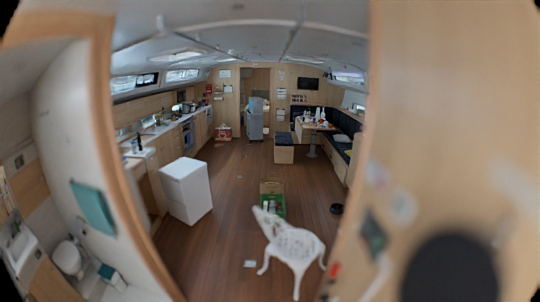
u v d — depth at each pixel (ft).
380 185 1.770
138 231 2.592
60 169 2.271
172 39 4.039
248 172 11.445
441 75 0.913
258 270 5.266
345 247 2.551
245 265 5.418
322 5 2.264
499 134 0.473
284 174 11.374
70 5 0.622
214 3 2.217
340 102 16.628
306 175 11.323
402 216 1.309
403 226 1.326
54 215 2.551
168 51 5.478
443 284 0.548
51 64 1.469
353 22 2.766
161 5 1.849
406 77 1.339
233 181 10.395
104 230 2.475
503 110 0.428
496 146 0.497
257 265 5.456
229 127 16.517
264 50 8.114
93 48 1.361
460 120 0.787
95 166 2.239
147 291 3.690
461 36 0.624
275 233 6.916
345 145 12.053
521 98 0.277
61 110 1.845
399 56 1.391
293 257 4.025
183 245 5.859
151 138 7.527
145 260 2.563
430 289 0.630
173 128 9.696
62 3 0.467
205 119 15.108
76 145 2.097
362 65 8.354
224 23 3.291
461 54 0.676
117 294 3.089
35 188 1.863
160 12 2.097
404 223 1.282
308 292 4.495
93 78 1.518
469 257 0.447
